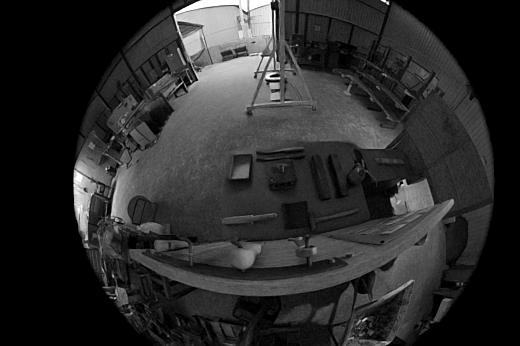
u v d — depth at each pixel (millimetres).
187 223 1242
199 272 105
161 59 1526
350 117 2005
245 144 1699
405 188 1432
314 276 105
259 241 540
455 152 283
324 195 599
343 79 2910
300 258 189
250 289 95
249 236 566
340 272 102
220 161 1591
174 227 1202
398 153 839
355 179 611
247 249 139
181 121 2069
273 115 1952
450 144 320
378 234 205
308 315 831
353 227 493
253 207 624
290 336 565
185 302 762
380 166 775
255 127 1835
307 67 3229
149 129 1545
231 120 1931
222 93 2423
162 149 1756
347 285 972
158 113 1837
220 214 1311
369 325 436
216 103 2226
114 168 1486
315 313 839
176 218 1254
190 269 106
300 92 2313
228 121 1924
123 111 1170
